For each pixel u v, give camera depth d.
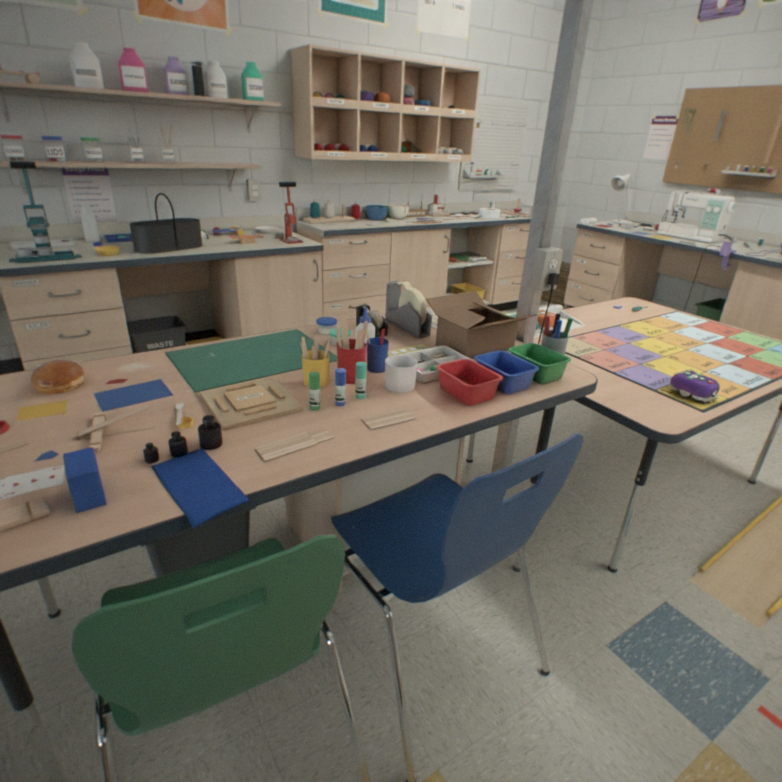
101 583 1.594
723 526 1.968
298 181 3.277
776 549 1.777
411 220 3.576
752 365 1.849
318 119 3.186
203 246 2.692
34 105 2.446
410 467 1.552
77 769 1.135
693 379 1.568
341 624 1.500
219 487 0.900
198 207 3.015
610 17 4.032
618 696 1.342
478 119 3.794
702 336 2.112
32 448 0.984
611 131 4.218
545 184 1.447
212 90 2.692
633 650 1.466
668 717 1.298
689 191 3.813
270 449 1.010
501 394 1.284
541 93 4.056
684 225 3.494
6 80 2.359
